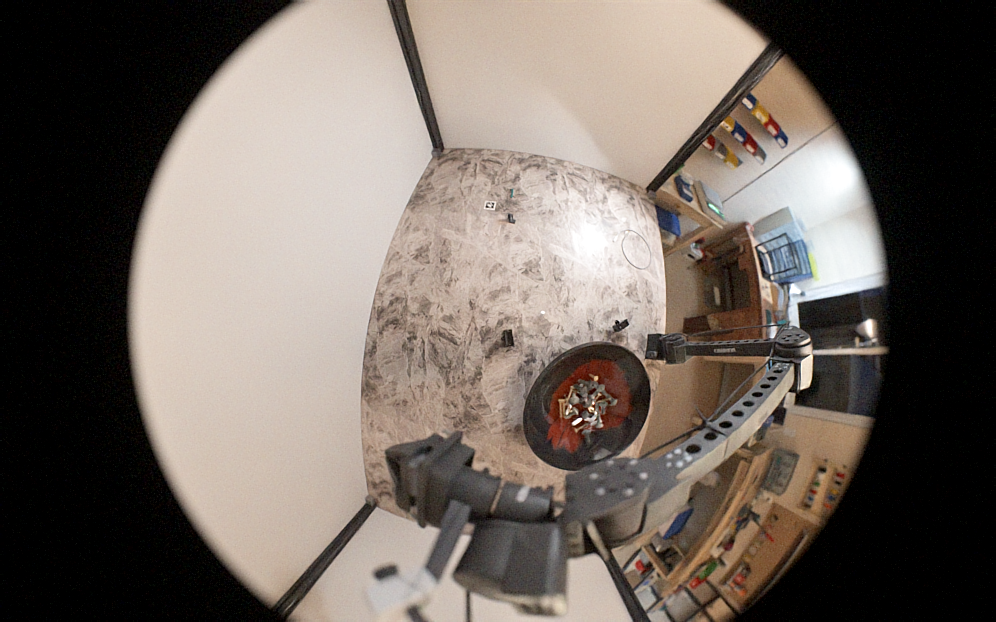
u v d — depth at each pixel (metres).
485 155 0.728
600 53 0.199
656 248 0.685
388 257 0.651
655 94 0.263
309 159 0.198
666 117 0.326
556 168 0.725
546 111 0.487
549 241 0.670
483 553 0.060
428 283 0.640
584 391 0.541
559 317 0.635
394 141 0.441
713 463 0.081
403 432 0.568
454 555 0.368
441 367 0.605
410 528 0.450
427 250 0.656
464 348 0.615
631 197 0.719
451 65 0.297
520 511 0.103
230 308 0.118
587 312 0.639
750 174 0.469
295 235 0.246
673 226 1.193
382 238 0.600
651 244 0.686
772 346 0.129
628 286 0.656
